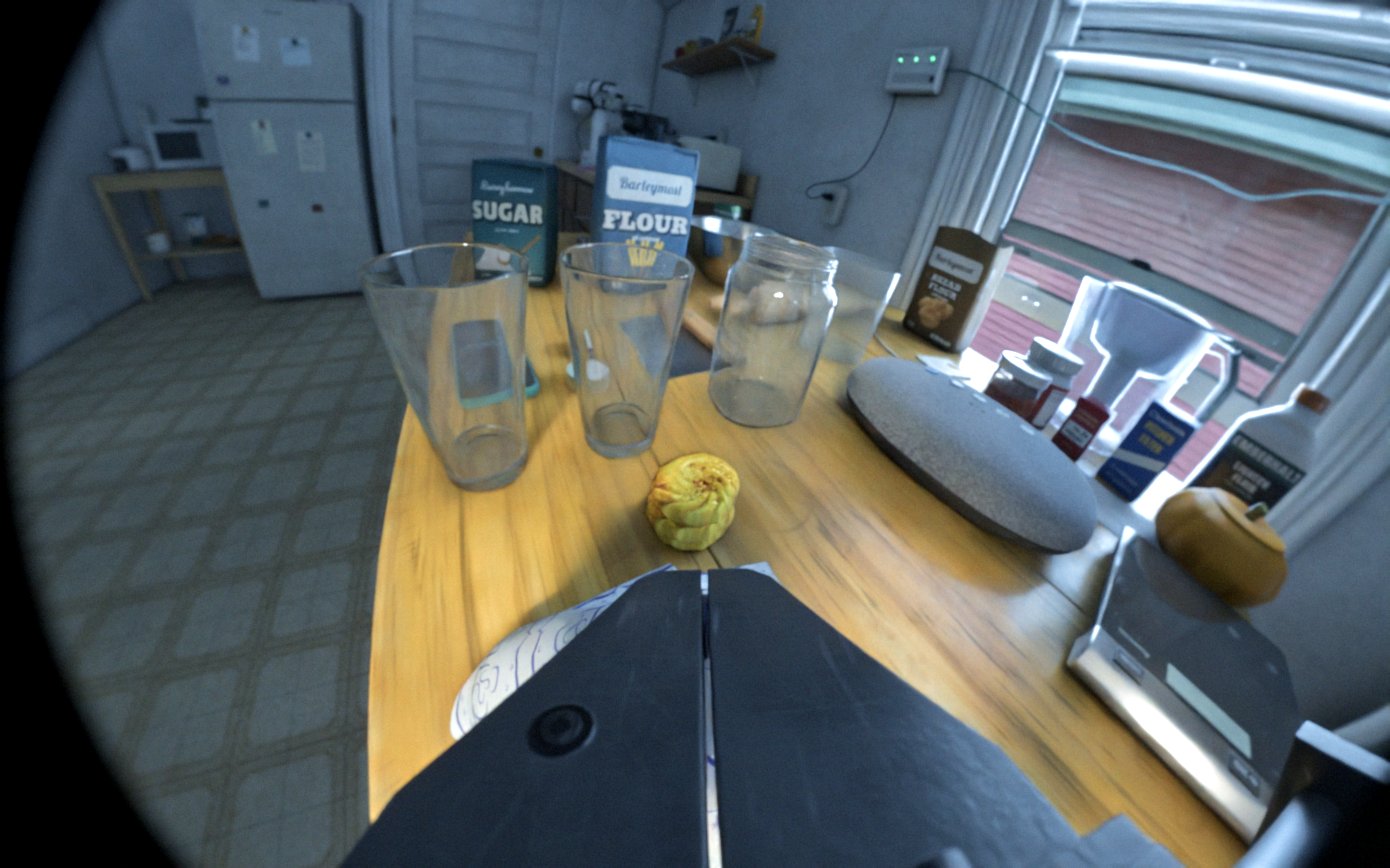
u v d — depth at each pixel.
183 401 0.779
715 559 0.219
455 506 0.196
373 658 0.114
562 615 0.113
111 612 0.306
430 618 0.139
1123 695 0.146
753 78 1.330
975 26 0.648
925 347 0.688
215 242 1.291
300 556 0.625
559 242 0.775
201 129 0.994
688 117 1.810
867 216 1.021
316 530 0.694
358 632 0.562
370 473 0.901
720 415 0.350
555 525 0.208
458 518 0.190
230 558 0.532
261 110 1.026
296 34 0.964
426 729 0.101
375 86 1.288
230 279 1.539
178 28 0.802
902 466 0.321
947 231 0.650
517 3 1.460
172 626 0.367
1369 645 0.221
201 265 1.414
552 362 0.360
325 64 1.112
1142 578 0.222
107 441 0.532
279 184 1.235
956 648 0.188
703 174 1.295
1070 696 0.162
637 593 0.070
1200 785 0.100
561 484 0.236
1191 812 0.097
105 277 0.847
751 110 1.373
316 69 1.098
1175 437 0.321
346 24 1.076
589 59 1.839
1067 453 0.435
